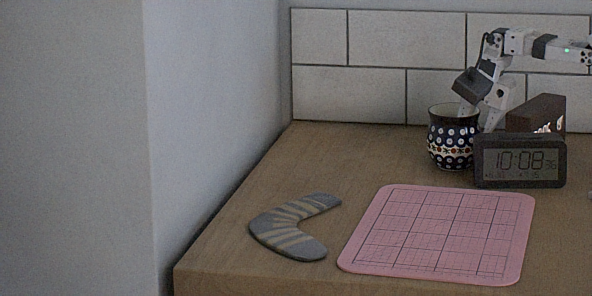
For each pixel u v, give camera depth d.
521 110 1.717
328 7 1.916
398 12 1.884
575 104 1.853
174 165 1.430
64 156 1.372
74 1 1.330
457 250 1.401
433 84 1.895
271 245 1.417
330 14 1.908
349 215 1.528
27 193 1.392
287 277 1.344
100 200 1.374
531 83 1.861
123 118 1.347
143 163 1.353
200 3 1.516
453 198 1.575
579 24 1.827
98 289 1.398
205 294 1.369
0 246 1.414
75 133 1.363
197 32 1.507
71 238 1.392
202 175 1.543
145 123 1.342
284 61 1.950
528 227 1.470
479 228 1.469
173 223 1.432
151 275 1.379
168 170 1.409
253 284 1.354
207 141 1.561
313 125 1.929
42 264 1.407
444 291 1.306
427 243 1.424
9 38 1.357
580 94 1.849
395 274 1.336
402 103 1.912
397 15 1.885
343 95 1.930
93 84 1.346
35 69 1.358
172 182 1.424
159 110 1.372
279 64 1.945
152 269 1.377
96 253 1.389
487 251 1.397
